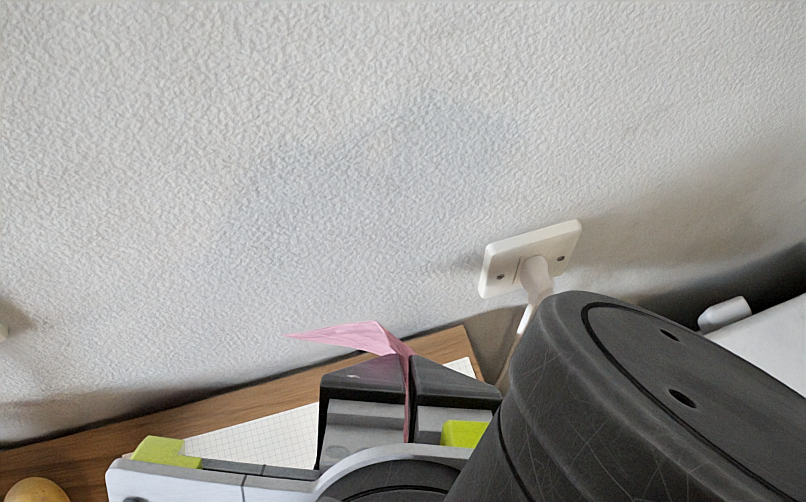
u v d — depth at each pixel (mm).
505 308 555
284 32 223
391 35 241
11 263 284
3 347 350
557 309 61
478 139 320
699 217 513
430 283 459
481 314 550
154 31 203
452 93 283
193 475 154
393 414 181
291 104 258
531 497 52
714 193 478
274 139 274
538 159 355
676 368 60
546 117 321
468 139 318
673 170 419
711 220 529
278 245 351
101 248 300
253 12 211
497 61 272
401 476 144
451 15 240
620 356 55
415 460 151
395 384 192
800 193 547
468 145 323
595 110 328
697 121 369
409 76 265
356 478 148
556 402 50
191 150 262
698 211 500
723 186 471
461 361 506
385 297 456
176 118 243
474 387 196
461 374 216
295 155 288
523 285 470
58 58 196
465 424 168
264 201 311
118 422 521
